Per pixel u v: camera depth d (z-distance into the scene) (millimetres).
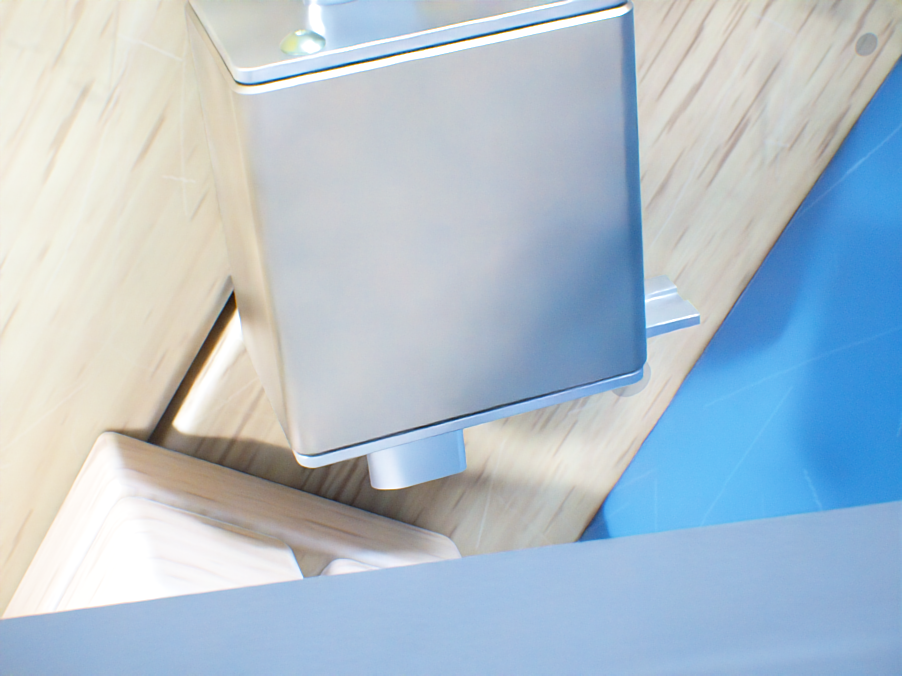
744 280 260
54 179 221
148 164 224
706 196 251
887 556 65
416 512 262
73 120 218
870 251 240
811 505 234
